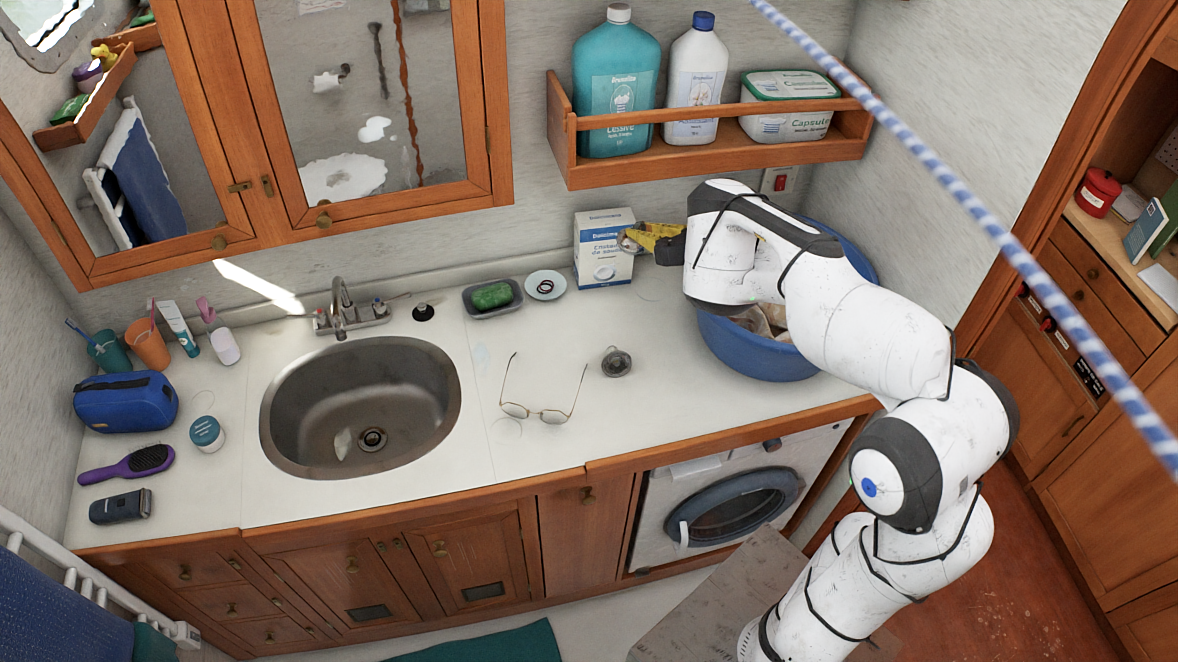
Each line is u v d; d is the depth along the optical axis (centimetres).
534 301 139.2
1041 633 169.8
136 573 109.9
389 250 130.5
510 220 133.5
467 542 132.1
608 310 138.2
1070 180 86.3
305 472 110.3
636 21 106.7
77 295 112.4
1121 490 158.5
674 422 120.6
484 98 95.5
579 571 160.7
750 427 118.6
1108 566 164.3
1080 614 172.8
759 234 77.1
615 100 105.8
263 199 95.8
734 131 122.5
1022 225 89.9
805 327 68.7
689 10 107.2
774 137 118.8
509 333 133.3
